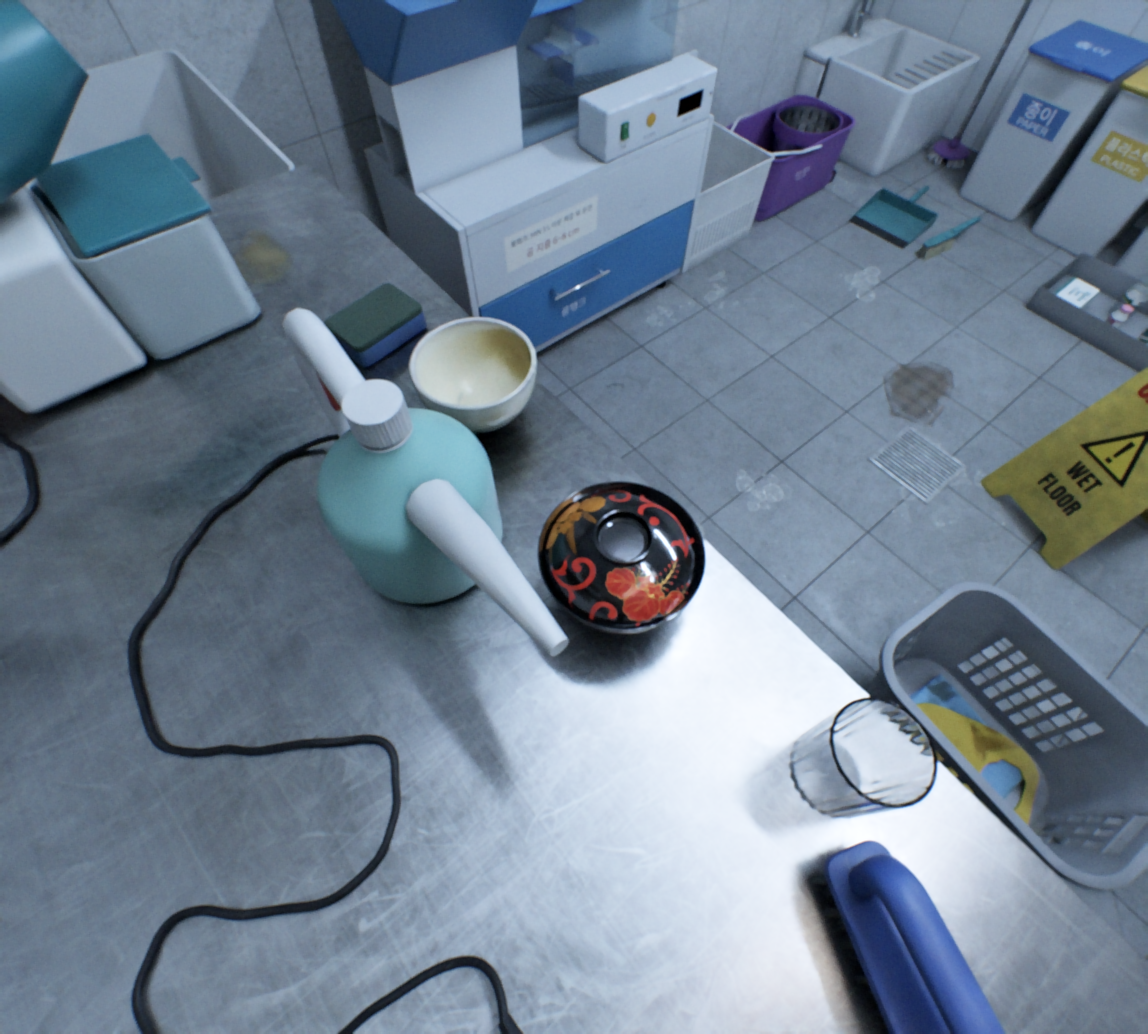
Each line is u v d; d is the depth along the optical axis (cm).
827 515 164.0
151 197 60.8
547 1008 38.5
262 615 52.2
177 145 127.2
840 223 234.5
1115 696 112.3
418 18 108.1
